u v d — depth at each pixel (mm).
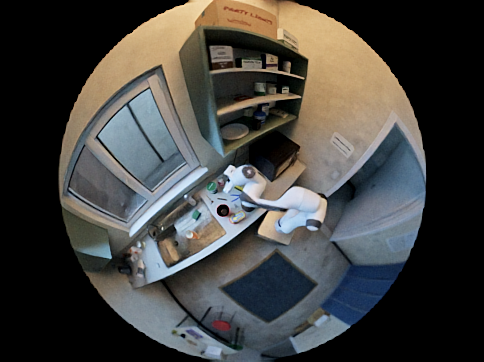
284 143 1051
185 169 865
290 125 1033
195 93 355
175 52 146
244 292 1024
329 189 1021
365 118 268
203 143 789
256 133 680
